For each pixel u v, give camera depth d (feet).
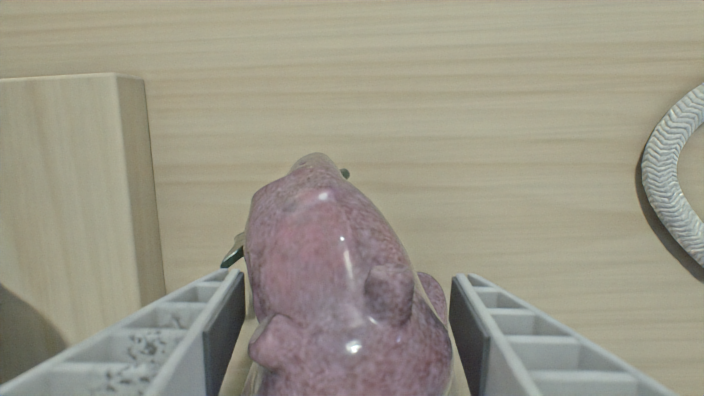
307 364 0.293
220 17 0.515
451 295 0.369
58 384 0.230
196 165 0.539
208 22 0.517
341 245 0.332
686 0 0.474
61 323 0.514
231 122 0.529
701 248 0.477
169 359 0.239
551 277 0.522
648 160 0.477
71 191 0.493
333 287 0.316
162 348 0.266
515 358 0.248
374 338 0.295
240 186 0.538
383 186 0.524
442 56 0.501
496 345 0.266
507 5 0.489
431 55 0.502
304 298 0.318
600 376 0.235
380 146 0.519
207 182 0.541
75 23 0.530
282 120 0.524
